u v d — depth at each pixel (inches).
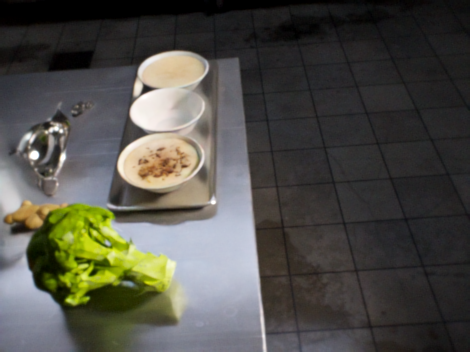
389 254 66.00
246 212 30.88
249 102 90.52
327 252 66.84
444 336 57.74
